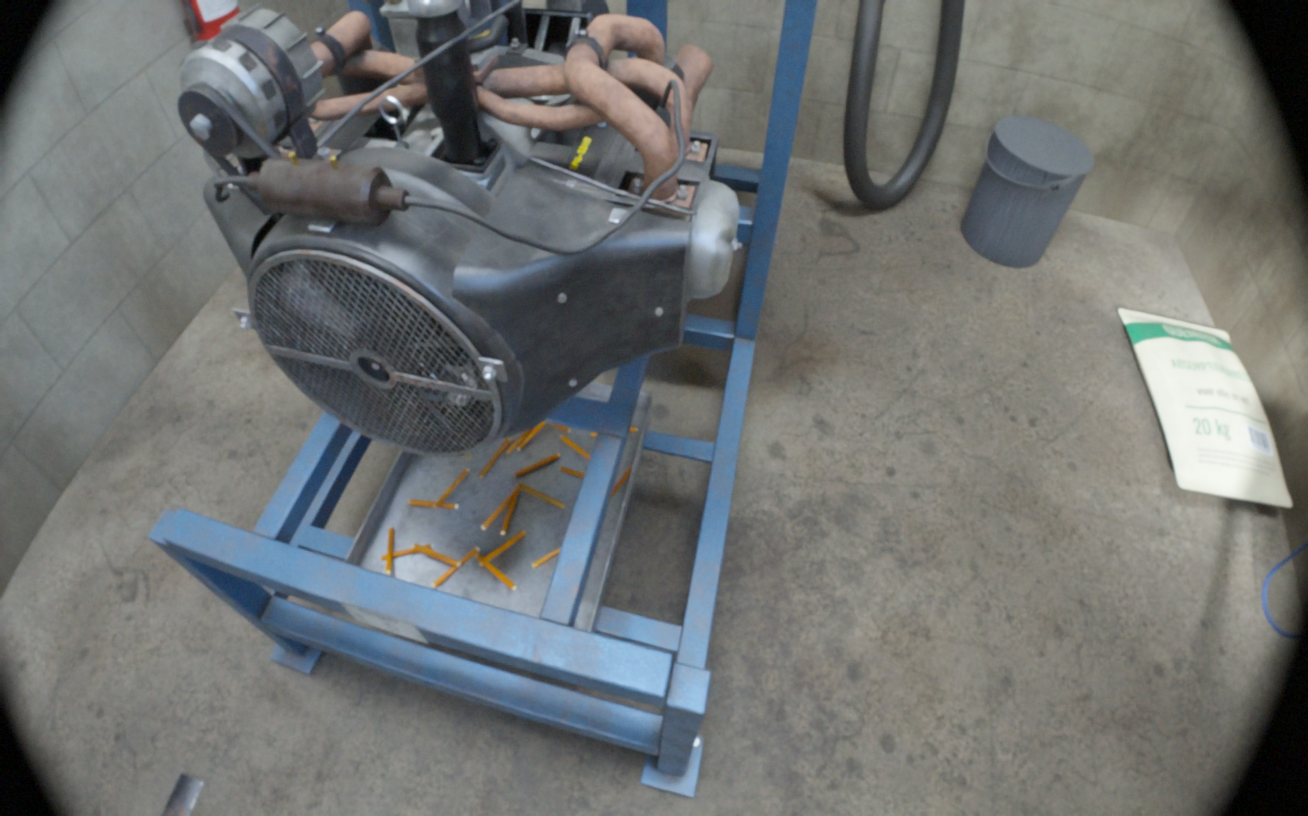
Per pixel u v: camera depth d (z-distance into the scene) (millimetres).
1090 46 1722
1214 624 1225
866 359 1696
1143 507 1410
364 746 1126
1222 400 1431
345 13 2211
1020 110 1934
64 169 1300
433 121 749
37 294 1293
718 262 731
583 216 637
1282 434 1420
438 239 573
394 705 1173
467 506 1162
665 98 654
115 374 1565
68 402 1429
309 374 733
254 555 793
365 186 501
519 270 581
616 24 706
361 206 504
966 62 1878
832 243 1992
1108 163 1964
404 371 693
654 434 1261
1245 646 1185
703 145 758
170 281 1701
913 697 1176
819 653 1233
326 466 911
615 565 1347
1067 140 1769
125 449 1526
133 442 1539
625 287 666
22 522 1320
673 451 1236
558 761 1118
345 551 1110
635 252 640
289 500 848
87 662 1190
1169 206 1995
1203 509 1400
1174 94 1727
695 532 1392
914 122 2071
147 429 1565
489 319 589
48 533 1371
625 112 616
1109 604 1271
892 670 1209
